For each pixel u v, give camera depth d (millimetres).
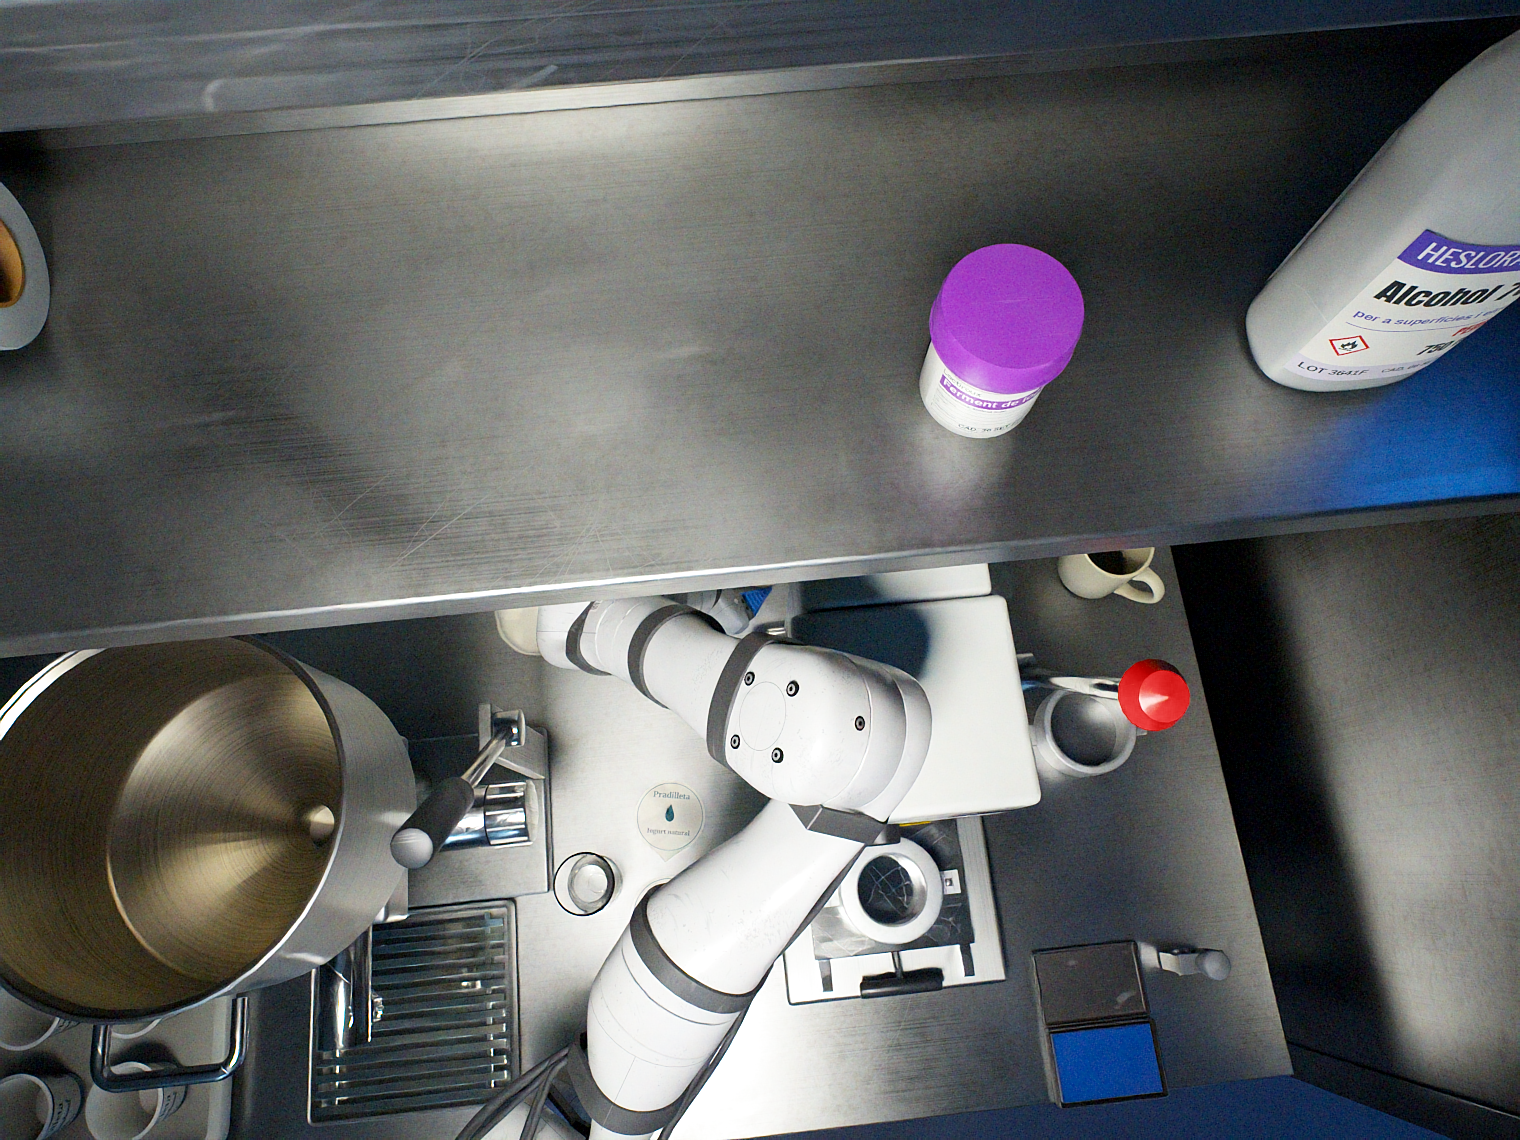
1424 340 431
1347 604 931
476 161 516
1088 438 472
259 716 758
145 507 458
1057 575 1142
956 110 528
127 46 152
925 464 467
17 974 558
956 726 730
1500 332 491
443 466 465
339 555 452
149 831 726
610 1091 623
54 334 484
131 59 155
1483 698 772
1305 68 538
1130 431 473
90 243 499
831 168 517
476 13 153
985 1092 982
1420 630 836
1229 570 1144
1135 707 536
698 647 626
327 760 776
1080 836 1056
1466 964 818
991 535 457
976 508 461
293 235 502
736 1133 970
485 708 841
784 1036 996
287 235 502
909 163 518
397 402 475
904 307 492
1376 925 933
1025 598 1134
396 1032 983
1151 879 1043
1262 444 472
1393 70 538
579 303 492
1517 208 345
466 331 486
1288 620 1033
